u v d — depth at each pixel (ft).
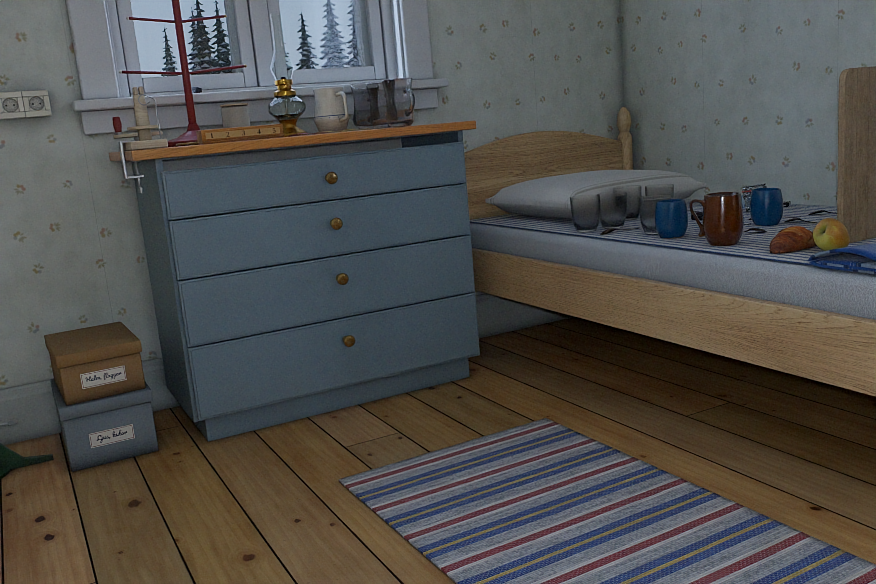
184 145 7.217
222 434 7.503
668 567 4.751
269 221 7.303
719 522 5.205
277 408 7.716
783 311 5.482
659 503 5.521
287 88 8.049
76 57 7.670
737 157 9.291
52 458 7.333
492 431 7.103
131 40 8.112
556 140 10.093
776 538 4.960
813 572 4.577
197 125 7.733
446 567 4.960
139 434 7.235
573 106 10.421
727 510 5.348
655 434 6.731
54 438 7.896
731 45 9.106
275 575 5.077
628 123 10.508
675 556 4.860
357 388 8.075
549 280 7.822
